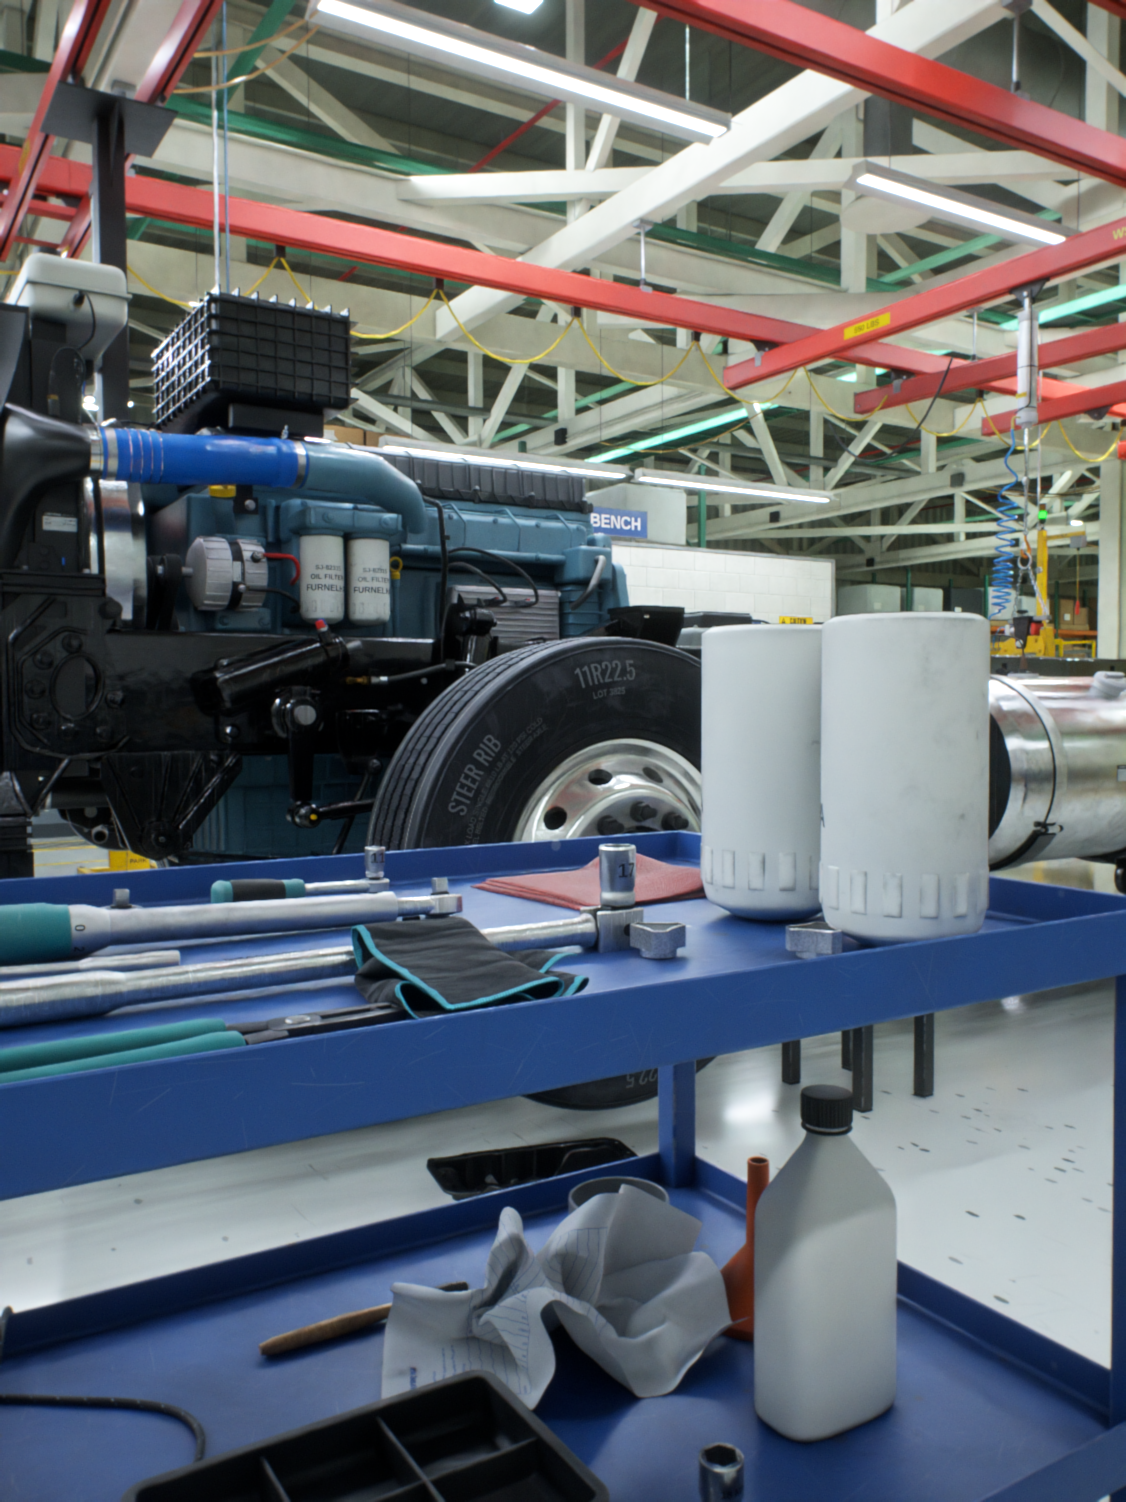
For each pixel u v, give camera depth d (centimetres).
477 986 61.8
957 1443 80.9
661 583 1219.6
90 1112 43.4
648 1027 56.5
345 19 574.6
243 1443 81.1
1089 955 74.4
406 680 310.9
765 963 75.0
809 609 1328.3
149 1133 44.5
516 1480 76.0
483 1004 61.4
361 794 294.0
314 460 288.8
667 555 1222.6
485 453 1032.9
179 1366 90.5
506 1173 247.6
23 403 258.9
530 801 248.8
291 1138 47.4
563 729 250.6
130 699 274.6
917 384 967.9
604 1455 79.7
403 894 102.6
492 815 242.2
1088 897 84.8
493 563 349.9
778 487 1213.0
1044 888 87.8
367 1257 107.9
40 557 261.8
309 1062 47.7
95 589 266.8
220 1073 45.8
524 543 343.8
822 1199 81.0
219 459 270.5
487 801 241.2
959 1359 91.2
